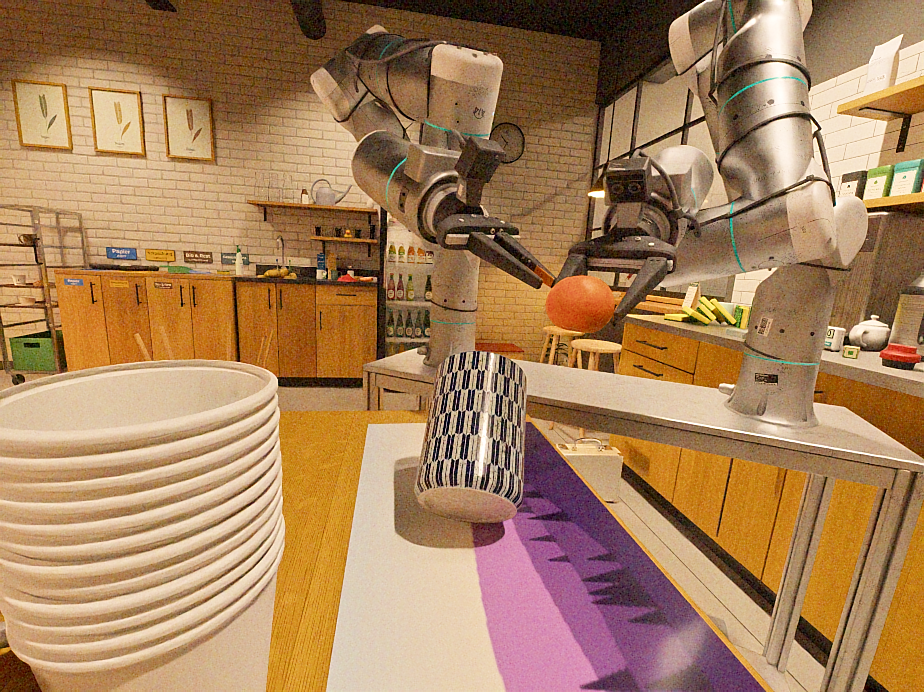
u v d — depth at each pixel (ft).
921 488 2.057
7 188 10.760
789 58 1.707
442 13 11.505
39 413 0.434
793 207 1.547
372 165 1.808
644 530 5.824
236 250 12.003
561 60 12.425
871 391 3.453
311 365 11.363
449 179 1.673
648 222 1.525
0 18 10.018
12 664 0.632
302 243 12.267
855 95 5.469
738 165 1.748
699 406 2.797
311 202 12.081
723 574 5.015
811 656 3.939
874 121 5.245
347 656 0.675
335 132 11.814
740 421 2.536
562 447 6.431
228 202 11.720
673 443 2.534
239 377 0.551
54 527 0.323
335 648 0.688
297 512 1.067
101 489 0.326
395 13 11.447
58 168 10.862
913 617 3.125
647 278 1.310
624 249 1.462
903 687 3.170
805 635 4.170
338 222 12.313
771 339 2.519
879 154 5.187
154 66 10.759
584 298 1.184
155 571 0.359
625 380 3.397
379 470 1.295
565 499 1.184
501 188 12.906
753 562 4.553
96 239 11.347
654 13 9.899
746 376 2.676
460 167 1.501
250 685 0.482
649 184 1.421
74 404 0.470
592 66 12.618
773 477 4.339
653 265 1.354
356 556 0.909
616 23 11.524
